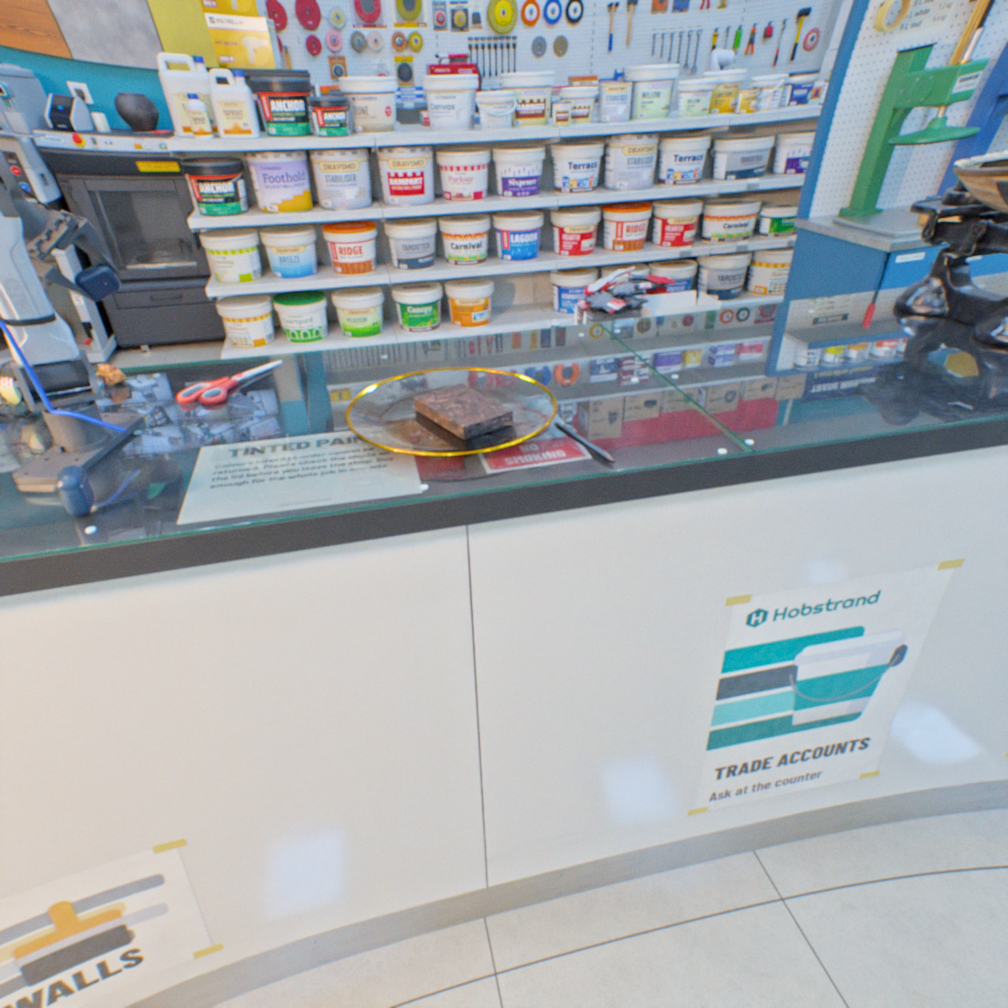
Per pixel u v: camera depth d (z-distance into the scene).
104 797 1.026
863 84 2.939
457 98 3.748
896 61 2.875
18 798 0.989
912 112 3.047
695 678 1.204
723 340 1.353
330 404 1.141
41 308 0.859
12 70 3.863
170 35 4.233
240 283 3.879
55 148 3.808
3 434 1.067
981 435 1.017
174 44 4.252
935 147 3.149
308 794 1.127
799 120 4.526
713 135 4.441
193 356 4.365
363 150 3.713
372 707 1.062
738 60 5.980
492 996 1.321
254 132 3.558
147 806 1.056
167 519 0.852
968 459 1.079
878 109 2.951
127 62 4.254
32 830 1.024
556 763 1.236
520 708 1.141
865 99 2.970
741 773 1.383
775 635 1.192
